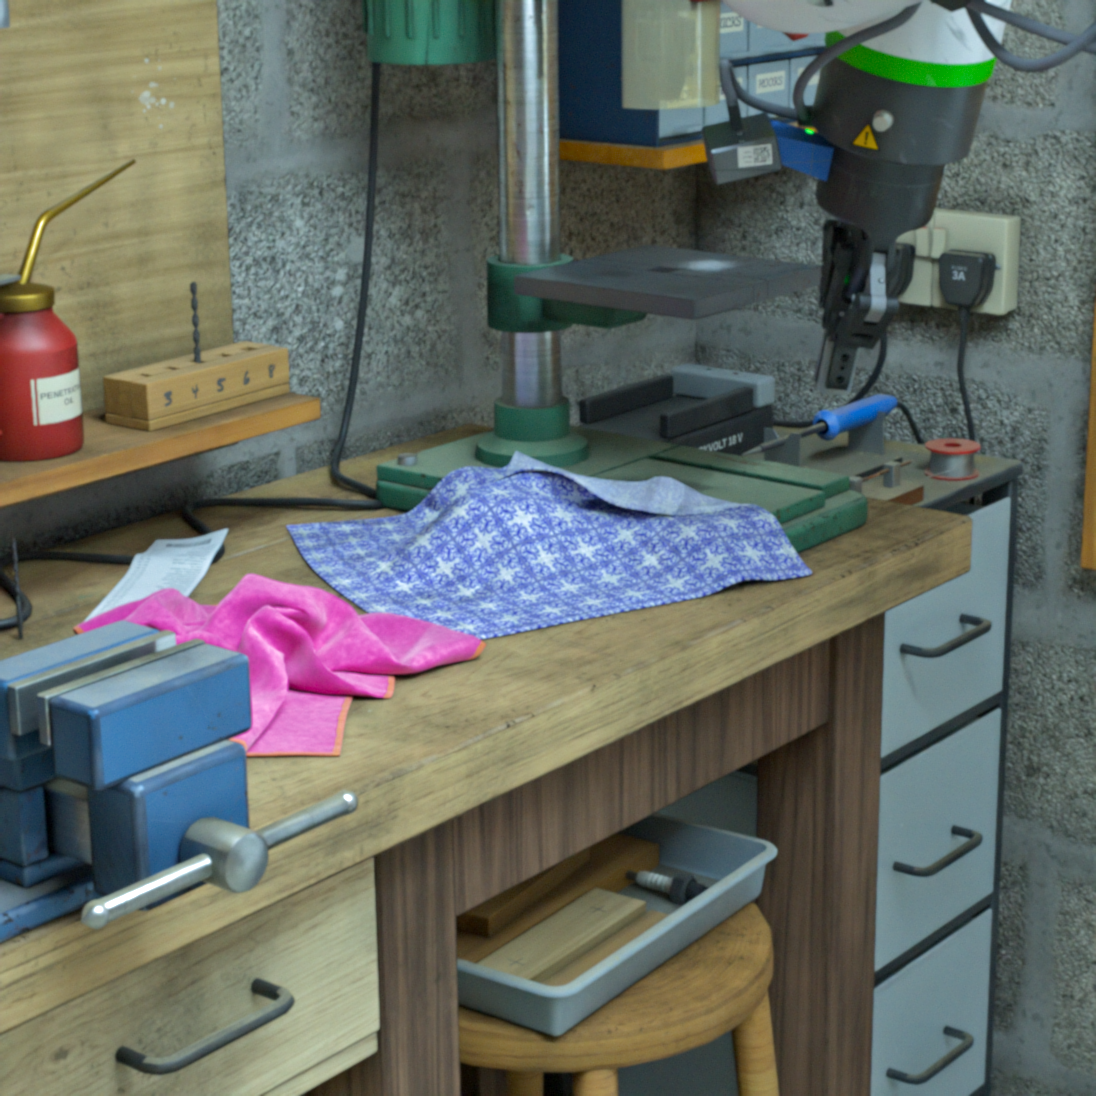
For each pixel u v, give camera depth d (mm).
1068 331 2166
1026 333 2193
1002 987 2377
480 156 2123
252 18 1887
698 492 1791
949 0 1293
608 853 1836
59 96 1678
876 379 2252
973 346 2230
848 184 1494
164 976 1314
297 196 1957
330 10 1951
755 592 1666
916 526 1813
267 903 1295
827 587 1689
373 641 1495
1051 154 2136
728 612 1624
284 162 1938
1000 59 1302
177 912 1242
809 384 2353
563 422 1876
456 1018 1524
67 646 1189
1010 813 2324
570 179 2226
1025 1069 2381
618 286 1719
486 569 1682
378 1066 1480
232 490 1956
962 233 2176
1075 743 2261
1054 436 2198
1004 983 2374
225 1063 1364
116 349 1758
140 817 1123
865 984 1937
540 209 1824
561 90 2090
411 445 2062
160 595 1525
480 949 1684
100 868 1148
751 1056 1801
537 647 1561
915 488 2050
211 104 1789
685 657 1566
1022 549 2248
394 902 1456
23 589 1691
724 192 2363
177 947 1247
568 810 1588
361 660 1490
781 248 2337
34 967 1172
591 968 1614
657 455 1895
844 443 2253
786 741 1787
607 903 1748
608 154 2062
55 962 1182
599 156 2069
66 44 1675
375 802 1350
